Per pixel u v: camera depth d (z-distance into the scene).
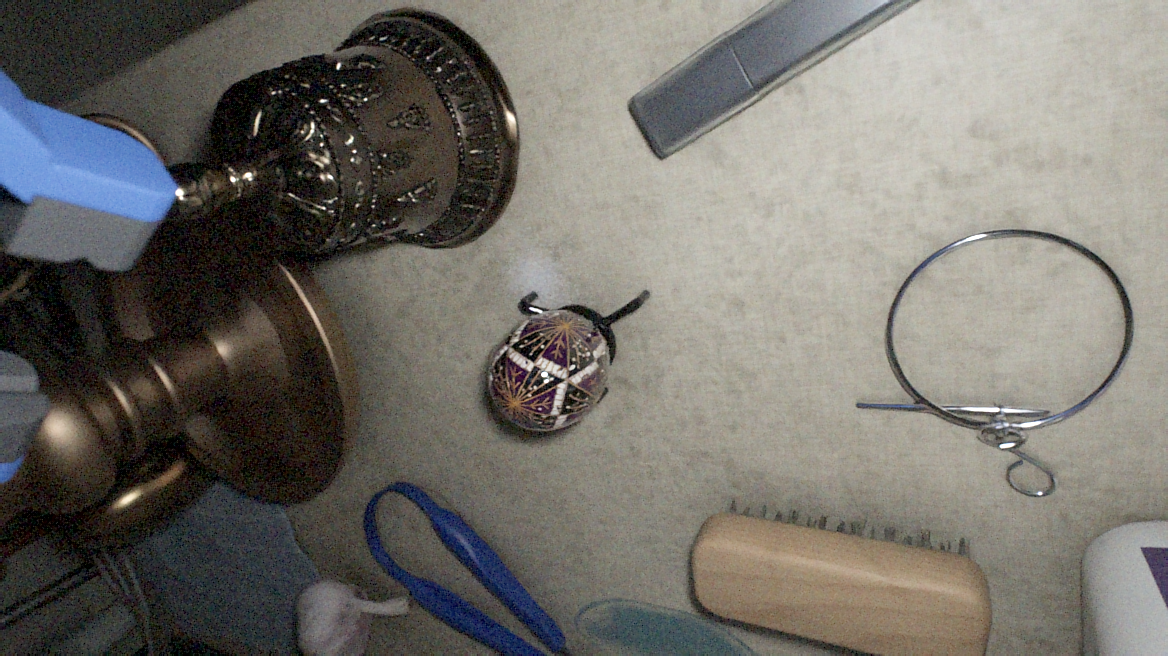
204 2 0.865
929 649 0.223
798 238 0.222
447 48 0.237
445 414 0.334
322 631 0.391
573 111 0.238
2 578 0.241
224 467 0.388
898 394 0.229
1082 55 0.170
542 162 0.252
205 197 0.181
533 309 0.267
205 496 0.484
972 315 0.208
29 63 0.683
